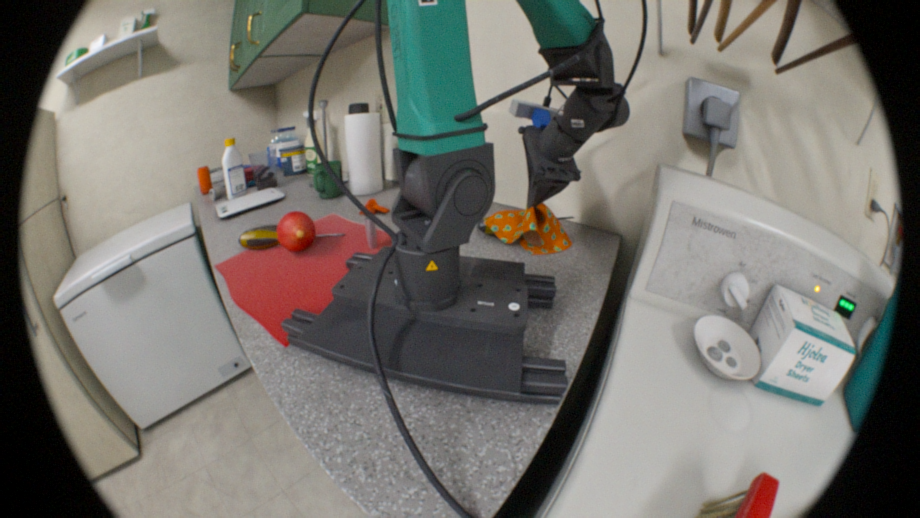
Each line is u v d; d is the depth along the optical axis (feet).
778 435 0.261
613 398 0.635
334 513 1.854
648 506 0.312
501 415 0.640
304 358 0.769
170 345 2.218
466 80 0.620
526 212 1.507
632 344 0.822
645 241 0.992
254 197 2.297
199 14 2.198
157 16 1.394
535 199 1.381
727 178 1.168
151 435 1.481
